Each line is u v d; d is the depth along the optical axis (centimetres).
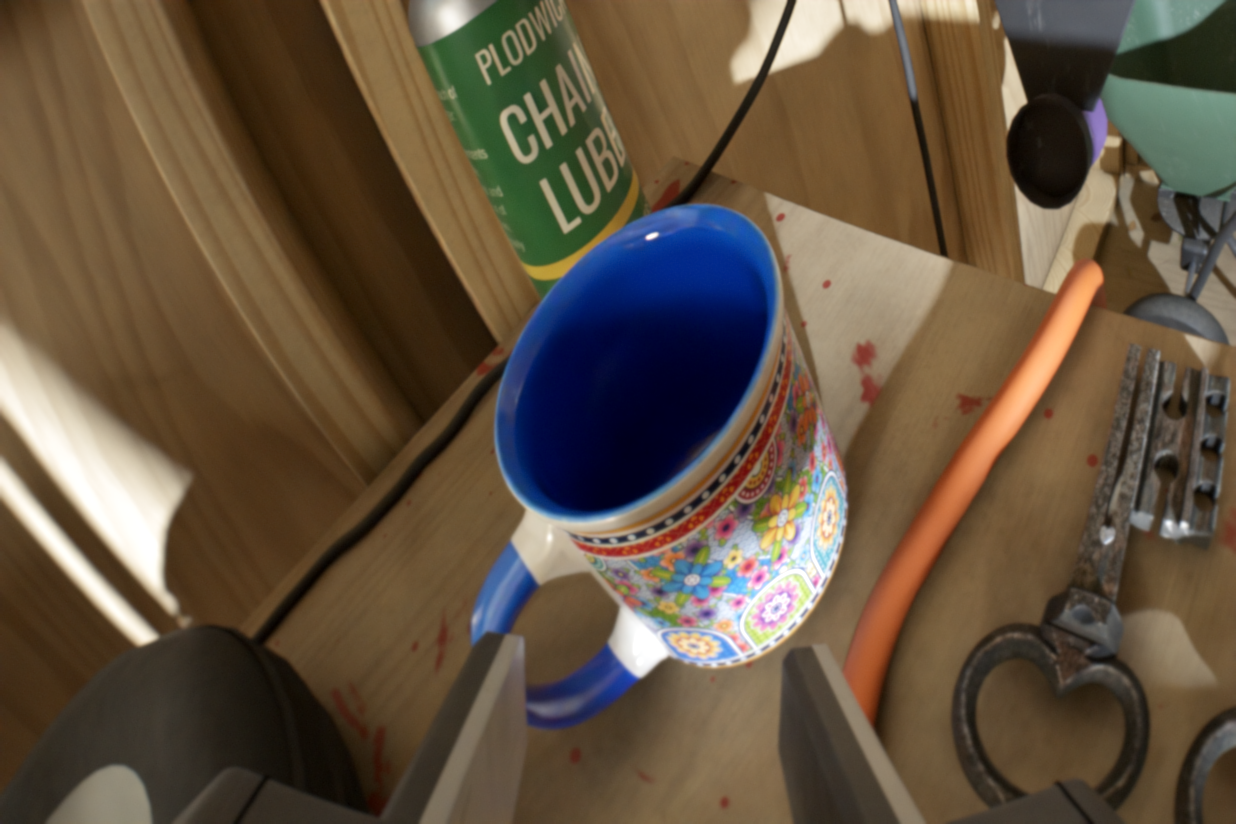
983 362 22.4
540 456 16.5
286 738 11.8
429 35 21.6
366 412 28.2
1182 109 76.8
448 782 5.1
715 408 23.5
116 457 22.1
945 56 81.8
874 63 74.6
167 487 24.5
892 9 40.8
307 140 32.5
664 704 16.5
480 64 22.0
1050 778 11.5
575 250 25.3
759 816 13.2
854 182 73.2
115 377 22.6
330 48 33.4
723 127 58.0
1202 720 10.7
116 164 23.3
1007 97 104.0
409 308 37.7
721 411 23.5
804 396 16.8
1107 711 12.1
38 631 16.4
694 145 55.6
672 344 22.1
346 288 34.4
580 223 25.1
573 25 26.0
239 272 23.4
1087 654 12.4
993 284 24.9
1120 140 135.9
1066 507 17.0
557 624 19.7
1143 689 11.4
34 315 18.9
